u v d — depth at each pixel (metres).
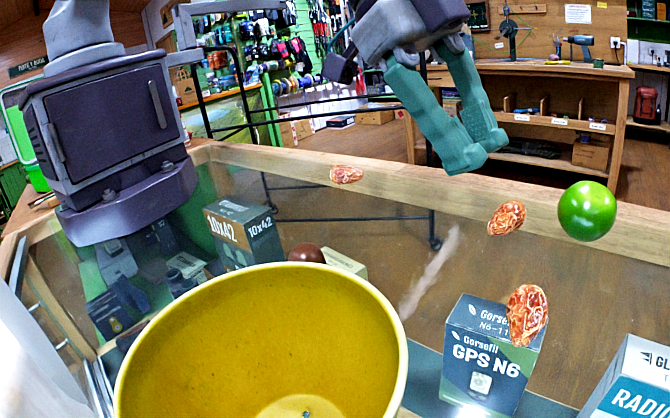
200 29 3.764
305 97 4.214
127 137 0.372
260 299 0.145
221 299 0.138
